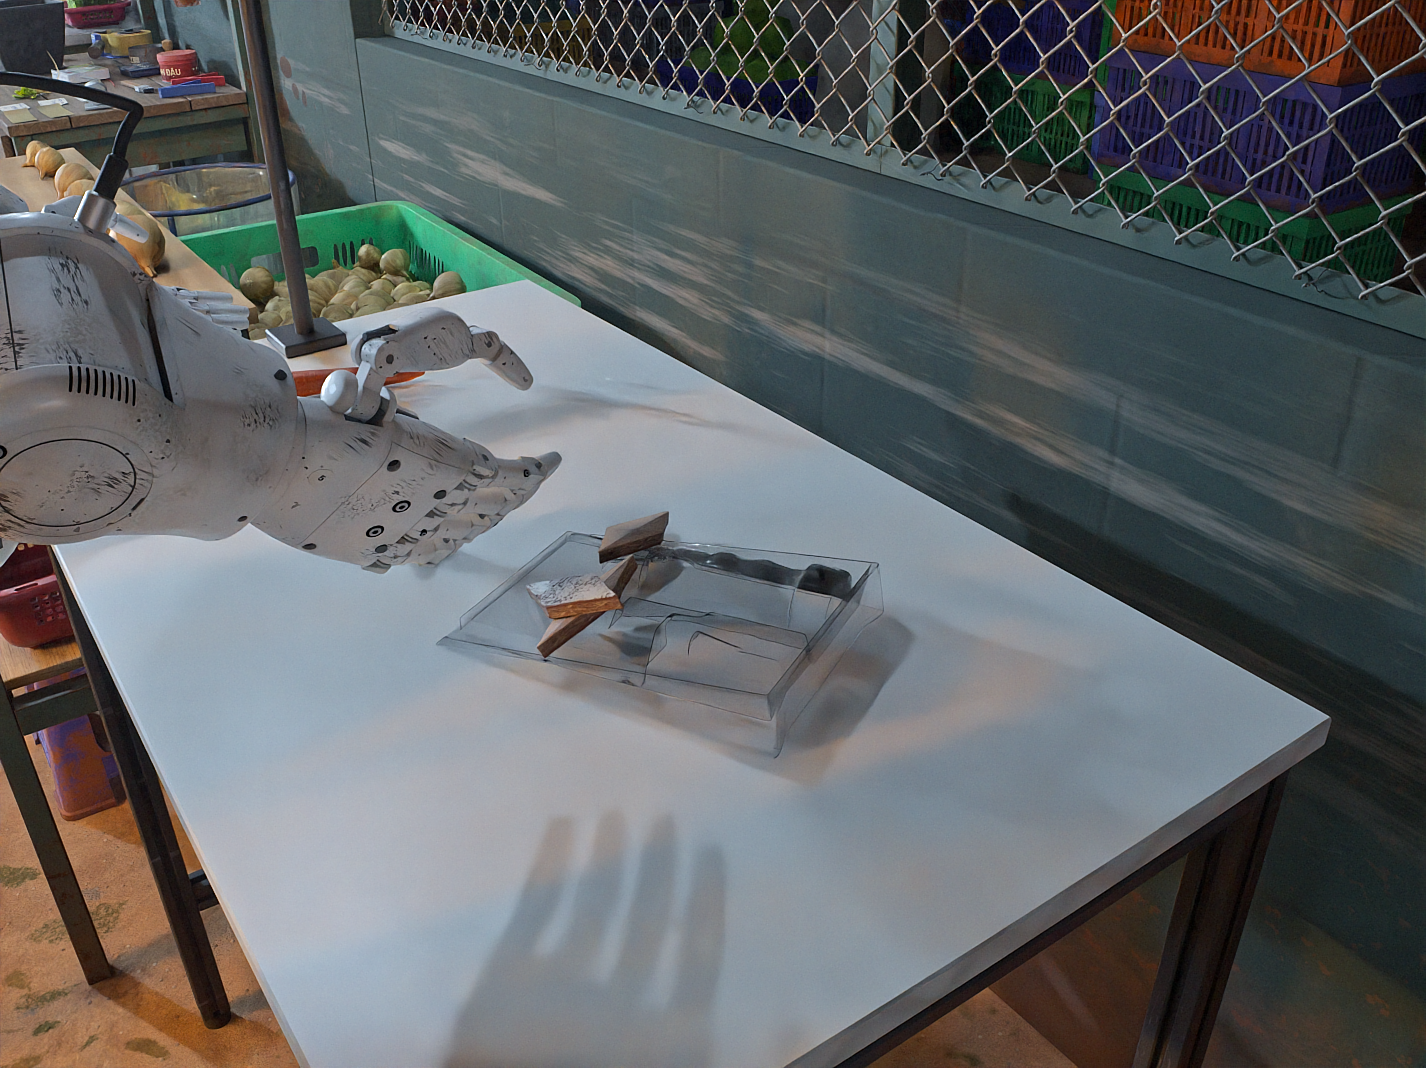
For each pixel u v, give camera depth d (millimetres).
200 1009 1449
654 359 1148
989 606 785
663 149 1552
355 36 2284
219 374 451
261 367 471
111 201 435
